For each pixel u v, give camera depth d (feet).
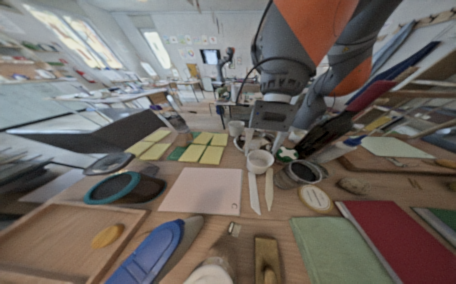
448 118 2.373
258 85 5.790
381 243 0.555
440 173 1.038
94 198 0.545
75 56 8.804
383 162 1.006
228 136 1.565
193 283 0.348
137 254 0.352
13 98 5.928
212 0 8.675
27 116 6.341
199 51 12.908
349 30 0.963
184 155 1.173
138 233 0.640
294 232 0.644
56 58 7.955
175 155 1.201
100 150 3.029
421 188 0.897
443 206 0.785
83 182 0.918
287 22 0.411
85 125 6.594
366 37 0.975
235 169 1.033
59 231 0.632
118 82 11.441
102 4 9.412
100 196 0.554
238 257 0.562
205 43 12.396
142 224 0.677
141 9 10.145
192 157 1.148
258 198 0.813
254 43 0.572
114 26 11.118
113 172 0.657
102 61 10.641
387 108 3.432
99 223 0.666
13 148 4.684
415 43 3.452
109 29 10.751
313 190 0.857
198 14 10.472
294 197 0.829
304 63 0.460
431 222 0.685
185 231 0.449
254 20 10.606
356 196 0.840
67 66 8.143
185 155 1.173
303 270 0.528
